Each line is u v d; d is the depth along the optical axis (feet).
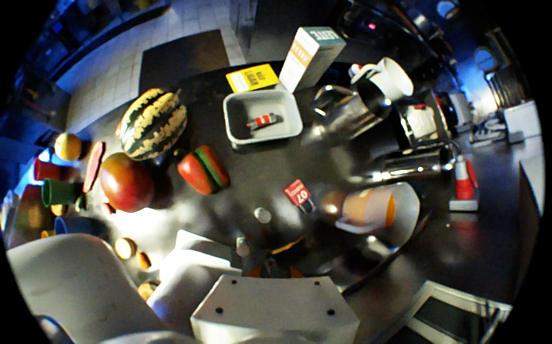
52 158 0.665
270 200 1.072
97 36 2.931
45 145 2.042
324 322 0.250
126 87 3.430
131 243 0.816
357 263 0.984
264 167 1.086
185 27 4.027
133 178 0.660
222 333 0.235
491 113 1.528
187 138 0.999
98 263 0.170
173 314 0.324
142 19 3.640
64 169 0.682
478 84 2.711
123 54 3.401
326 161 1.186
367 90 0.892
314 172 1.156
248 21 2.560
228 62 4.203
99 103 3.137
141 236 0.858
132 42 3.501
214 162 0.828
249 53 3.347
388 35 2.871
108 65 3.226
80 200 0.693
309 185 1.138
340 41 0.706
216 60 4.127
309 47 0.714
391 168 1.185
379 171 1.301
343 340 0.219
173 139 0.800
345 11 2.168
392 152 1.310
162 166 0.945
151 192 0.780
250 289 0.416
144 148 0.649
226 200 1.014
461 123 2.633
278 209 1.076
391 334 0.253
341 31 2.805
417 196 1.644
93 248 0.180
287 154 1.128
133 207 0.670
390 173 1.057
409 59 4.062
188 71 3.914
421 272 0.598
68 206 0.672
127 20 3.409
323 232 1.125
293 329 0.239
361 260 0.996
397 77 1.030
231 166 1.043
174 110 0.732
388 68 1.023
